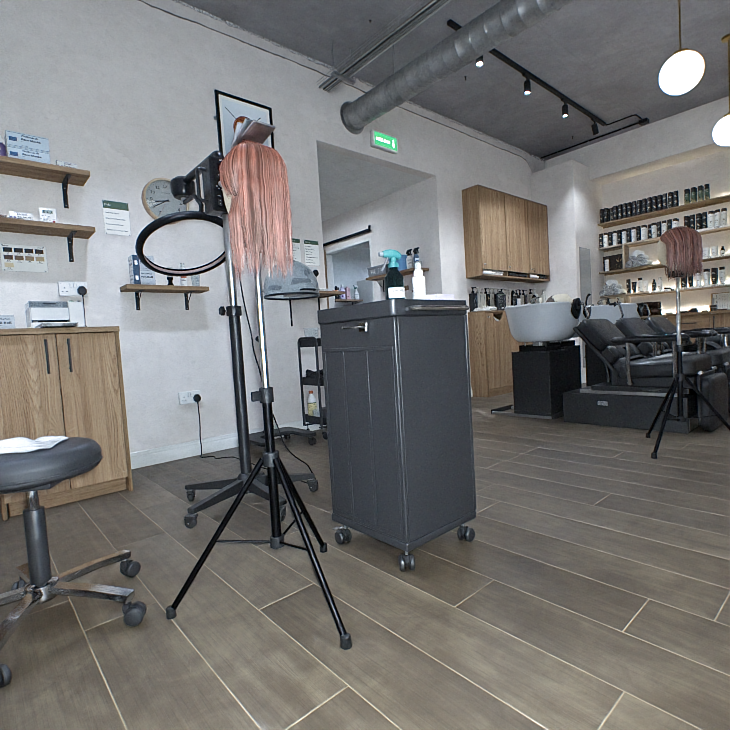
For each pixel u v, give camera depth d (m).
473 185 5.450
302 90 3.847
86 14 2.806
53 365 2.257
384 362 1.393
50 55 2.685
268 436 1.301
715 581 1.292
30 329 2.180
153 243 3.065
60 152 2.718
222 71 3.383
